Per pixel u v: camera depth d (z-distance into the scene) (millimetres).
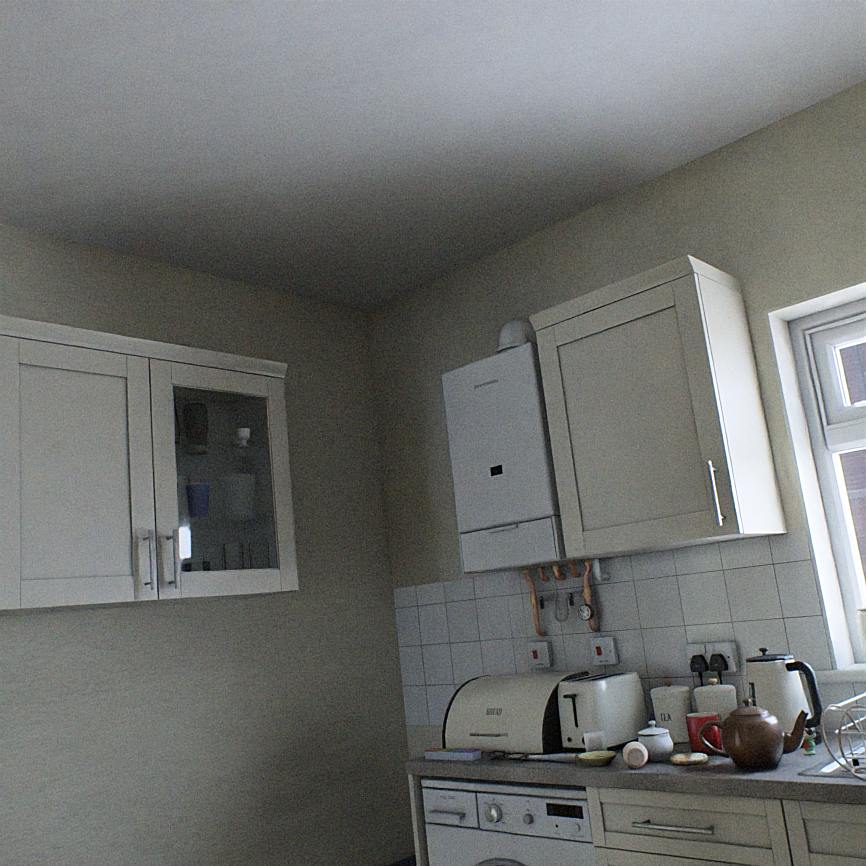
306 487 3297
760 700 2184
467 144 2489
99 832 2473
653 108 2405
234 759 2830
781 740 1940
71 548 2286
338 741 3147
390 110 2282
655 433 2402
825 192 2427
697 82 2304
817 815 1771
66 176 2433
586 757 2234
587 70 2200
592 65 2182
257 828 2836
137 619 2694
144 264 2992
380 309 3695
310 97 2190
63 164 2372
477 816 2412
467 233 3074
